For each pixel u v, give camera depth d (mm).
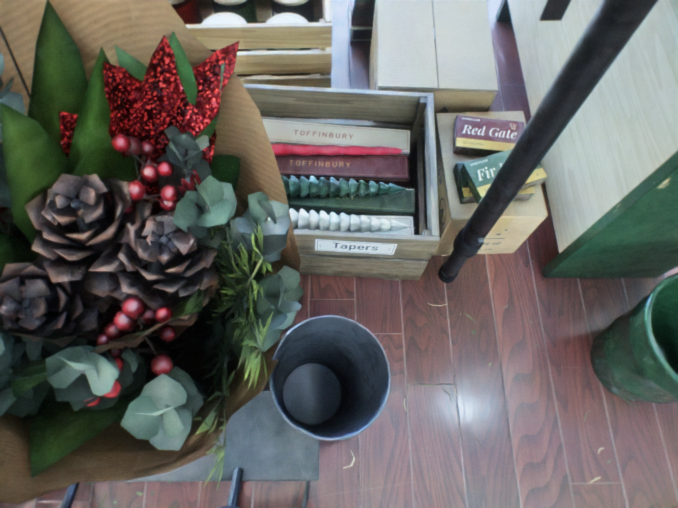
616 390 772
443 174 784
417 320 835
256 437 741
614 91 658
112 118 243
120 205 236
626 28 350
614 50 369
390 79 814
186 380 280
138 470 251
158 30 265
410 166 943
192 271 242
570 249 775
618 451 758
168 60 245
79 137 236
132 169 281
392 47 842
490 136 780
